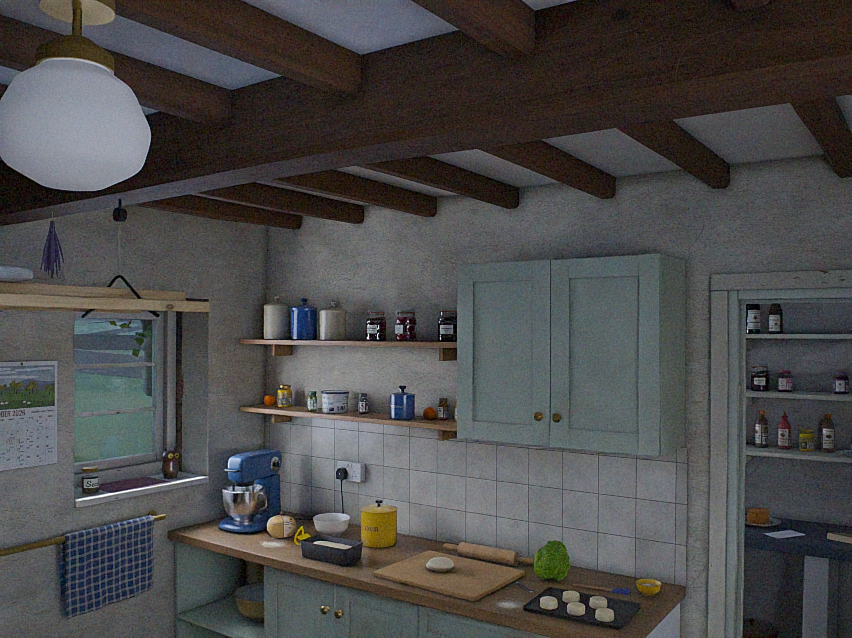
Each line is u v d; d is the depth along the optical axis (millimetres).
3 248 2863
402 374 3487
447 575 2813
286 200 3199
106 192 2209
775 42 1160
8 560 2866
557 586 2748
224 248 3774
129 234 3328
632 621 2404
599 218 2955
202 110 1803
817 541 3482
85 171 1074
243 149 1845
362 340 3604
